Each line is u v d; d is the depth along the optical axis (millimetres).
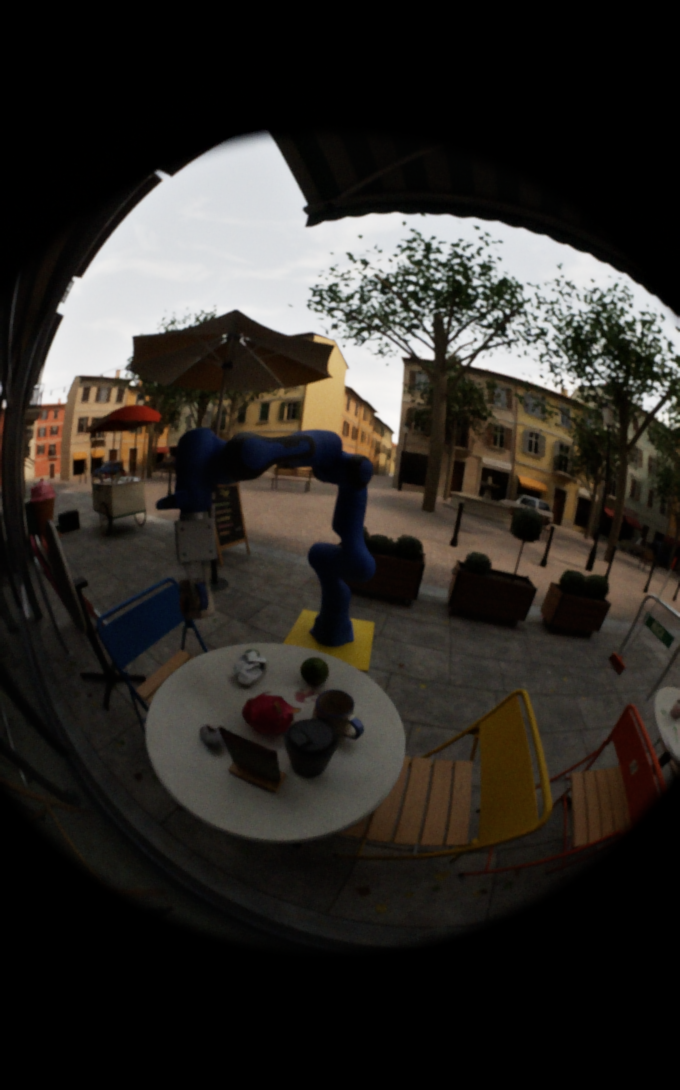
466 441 16534
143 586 2182
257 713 415
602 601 1645
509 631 2090
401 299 6121
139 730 795
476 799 613
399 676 1583
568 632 1944
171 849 261
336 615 961
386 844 466
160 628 765
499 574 2387
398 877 286
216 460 498
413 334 8393
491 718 503
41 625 1049
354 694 585
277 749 400
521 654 1721
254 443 473
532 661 1609
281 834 208
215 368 2219
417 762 573
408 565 2420
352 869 348
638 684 813
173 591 872
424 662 1725
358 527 893
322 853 426
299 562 3393
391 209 400
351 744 433
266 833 204
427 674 1596
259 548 3726
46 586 1531
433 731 1109
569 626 1854
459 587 2303
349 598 968
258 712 416
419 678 1560
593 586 1730
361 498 877
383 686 1488
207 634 1756
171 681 506
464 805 376
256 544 3878
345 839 503
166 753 307
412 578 2437
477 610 2269
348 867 358
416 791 463
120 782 452
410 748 1008
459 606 2339
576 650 1615
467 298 4495
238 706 494
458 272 3482
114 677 1008
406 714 1252
